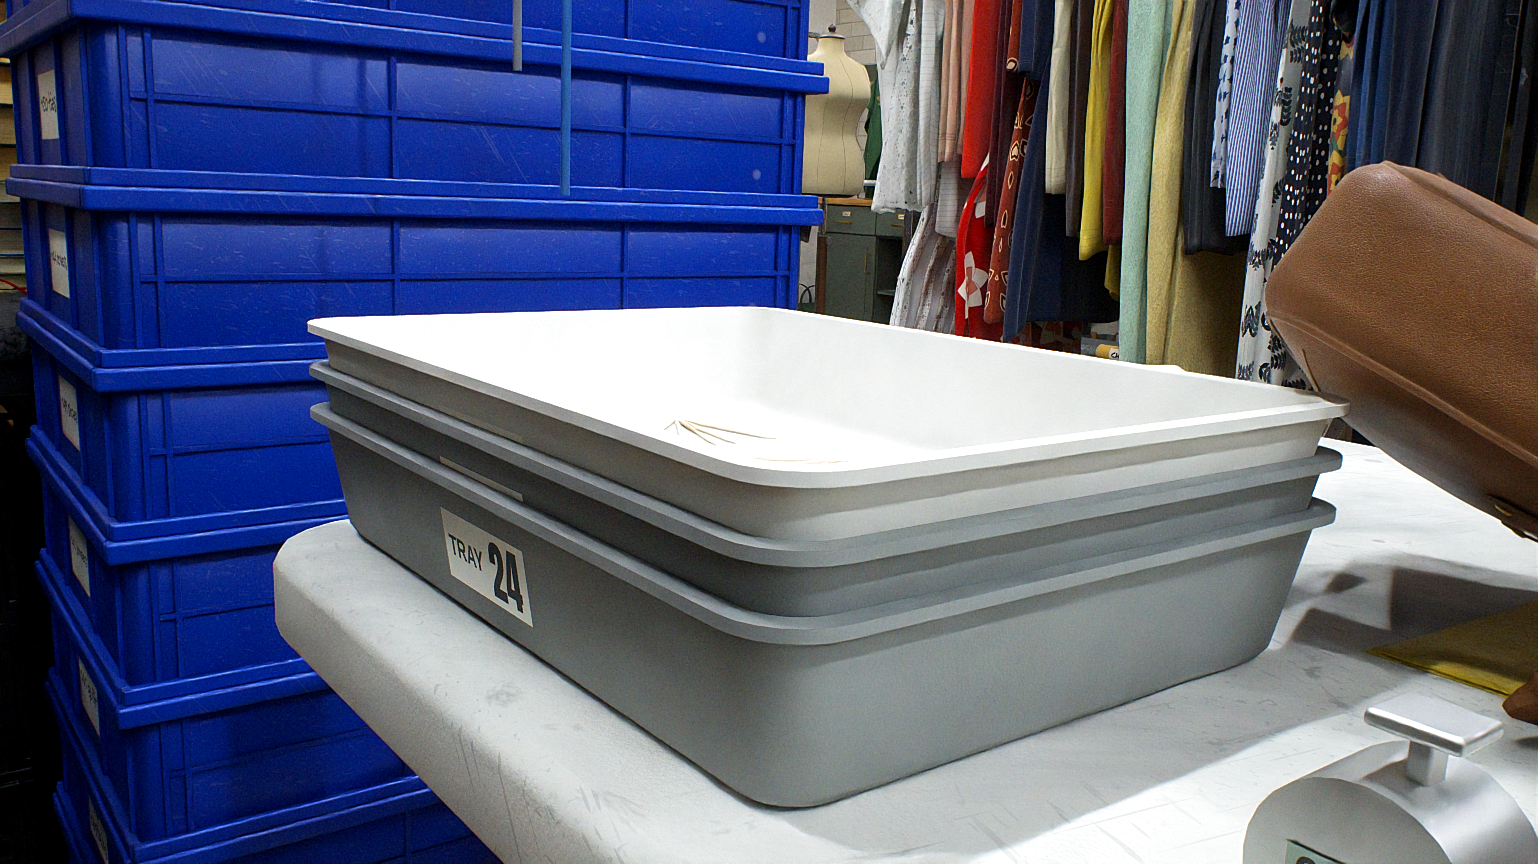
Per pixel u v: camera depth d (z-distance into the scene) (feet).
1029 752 1.253
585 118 3.359
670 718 1.191
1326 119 6.870
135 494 2.850
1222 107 7.097
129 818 3.014
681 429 2.117
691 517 1.083
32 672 4.991
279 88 2.882
